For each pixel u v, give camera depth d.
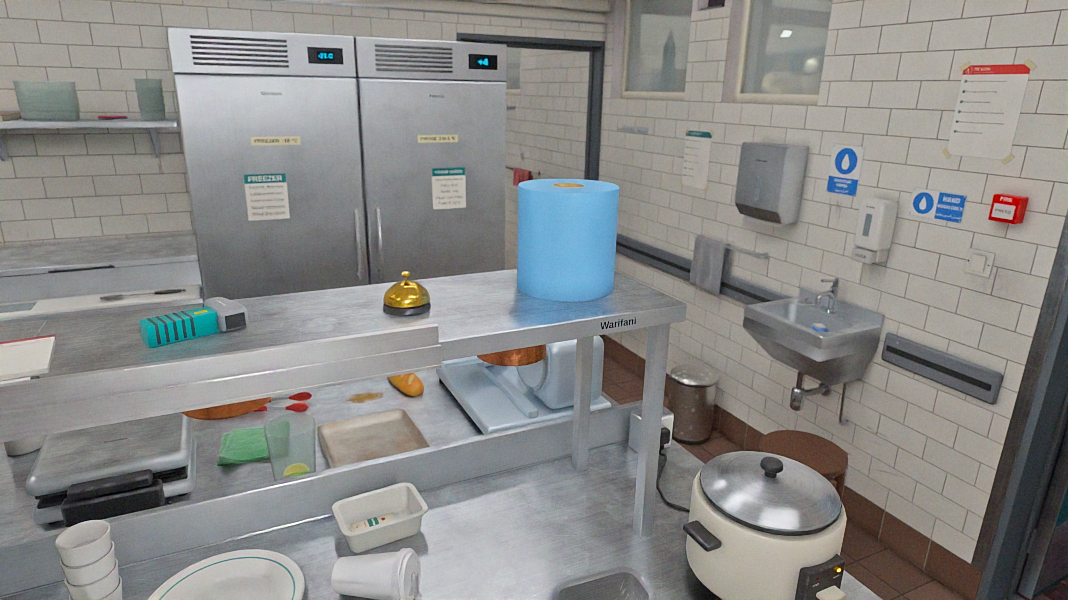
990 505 2.292
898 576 2.527
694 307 3.645
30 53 2.922
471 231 3.312
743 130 3.152
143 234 3.319
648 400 1.261
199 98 2.625
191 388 0.828
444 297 1.195
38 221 3.111
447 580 1.222
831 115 2.695
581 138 4.550
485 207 3.308
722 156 3.304
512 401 1.816
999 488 2.257
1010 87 2.081
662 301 1.197
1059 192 1.994
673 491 1.510
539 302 1.177
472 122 3.151
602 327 1.116
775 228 3.041
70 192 3.134
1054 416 2.174
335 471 1.386
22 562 1.163
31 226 3.104
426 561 1.270
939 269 2.360
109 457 1.385
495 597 1.184
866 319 2.644
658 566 1.269
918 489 2.537
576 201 1.128
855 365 2.628
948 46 2.240
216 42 2.599
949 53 2.240
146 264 2.920
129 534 1.231
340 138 2.906
